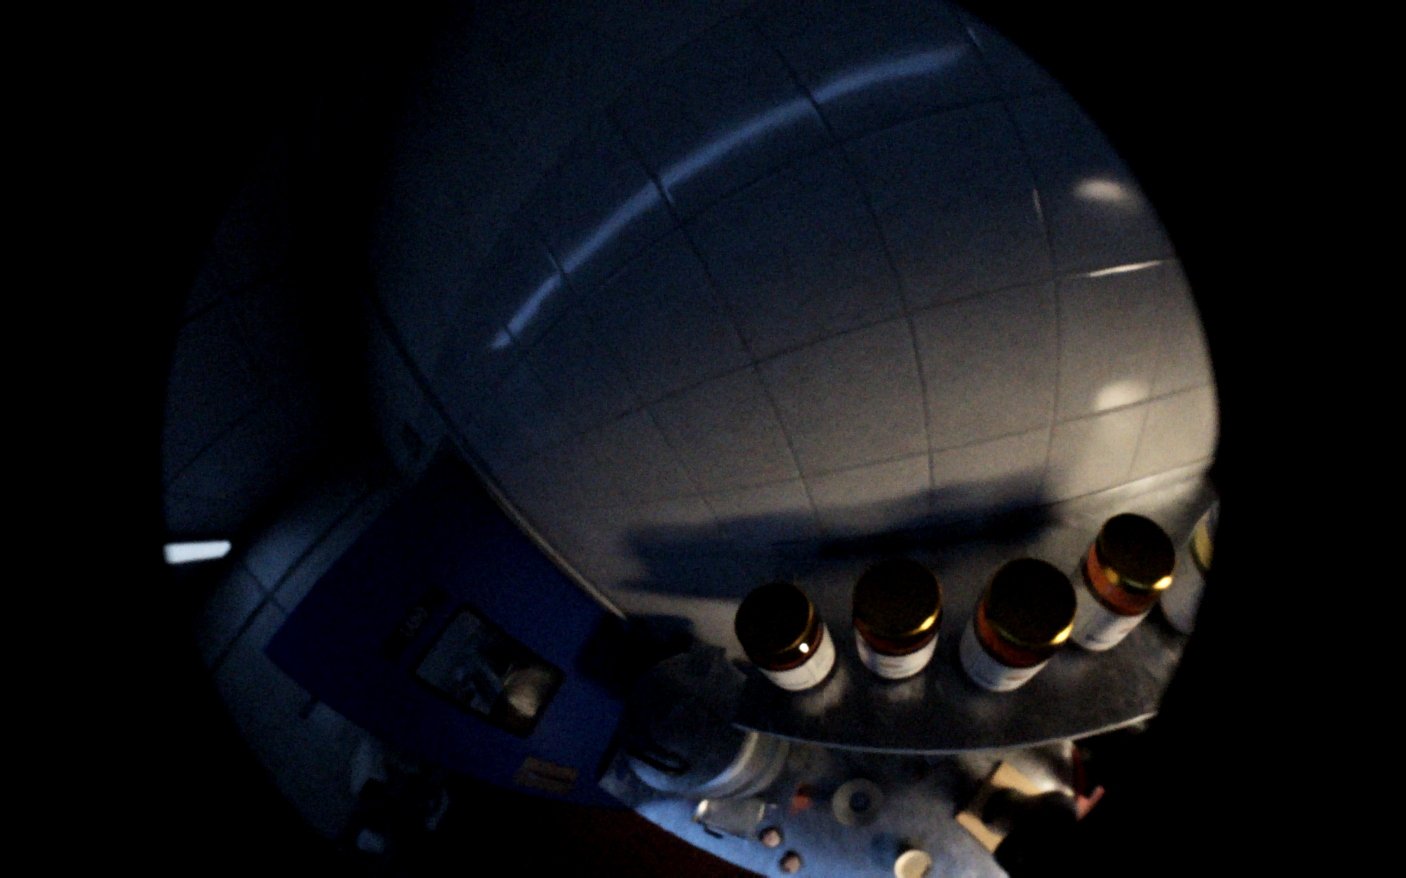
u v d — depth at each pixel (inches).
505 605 30.49
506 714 50.49
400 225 11.89
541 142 7.45
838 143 5.27
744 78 4.66
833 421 11.17
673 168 7.35
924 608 6.75
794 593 9.87
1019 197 3.64
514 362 15.98
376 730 13.27
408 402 27.79
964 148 3.67
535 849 33.52
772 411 12.01
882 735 7.07
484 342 15.92
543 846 34.45
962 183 4.40
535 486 24.64
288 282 10.61
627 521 21.79
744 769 14.43
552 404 16.95
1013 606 4.94
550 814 43.33
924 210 5.50
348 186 9.25
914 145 4.37
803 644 8.46
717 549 19.65
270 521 29.66
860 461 11.71
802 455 12.72
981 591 8.90
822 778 19.95
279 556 30.11
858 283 7.81
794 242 7.80
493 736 22.99
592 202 8.87
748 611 10.22
